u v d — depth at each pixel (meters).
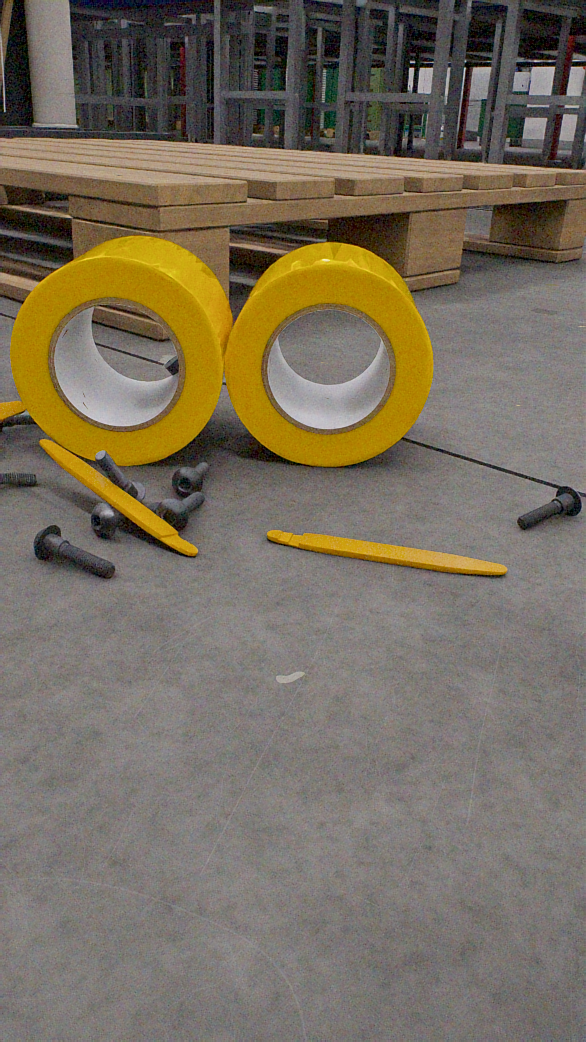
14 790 0.278
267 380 0.527
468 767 0.296
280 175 0.966
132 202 0.802
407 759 0.299
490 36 6.359
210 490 0.509
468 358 0.828
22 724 0.308
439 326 0.958
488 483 0.536
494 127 3.113
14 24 2.944
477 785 0.288
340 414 0.562
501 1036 0.209
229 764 0.293
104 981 0.218
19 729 0.305
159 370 0.745
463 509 0.498
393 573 0.423
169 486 0.512
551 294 1.178
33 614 0.375
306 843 0.262
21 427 0.596
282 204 0.902
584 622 0.388
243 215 0.864
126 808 0.272
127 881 0.246
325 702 0.326
